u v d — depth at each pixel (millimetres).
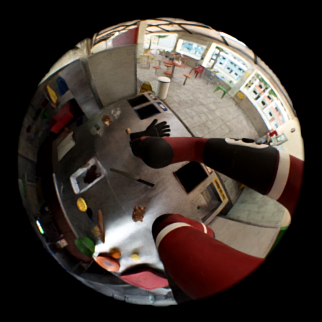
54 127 475
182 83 2518
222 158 156
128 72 515
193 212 589
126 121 702
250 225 257
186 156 261
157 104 803
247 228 259
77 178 515
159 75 2514
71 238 787
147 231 510
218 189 665
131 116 722
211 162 192
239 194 1684
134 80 641
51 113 854
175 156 244
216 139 188
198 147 242
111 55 253
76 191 454
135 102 872
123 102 759
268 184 60
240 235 260
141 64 2862
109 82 510
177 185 627
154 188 599
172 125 753
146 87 1504
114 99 732
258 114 2274
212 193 717
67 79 160
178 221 192
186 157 264
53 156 491
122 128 679
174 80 2510
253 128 2840
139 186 588
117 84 583
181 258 64
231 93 3040
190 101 2208
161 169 640
